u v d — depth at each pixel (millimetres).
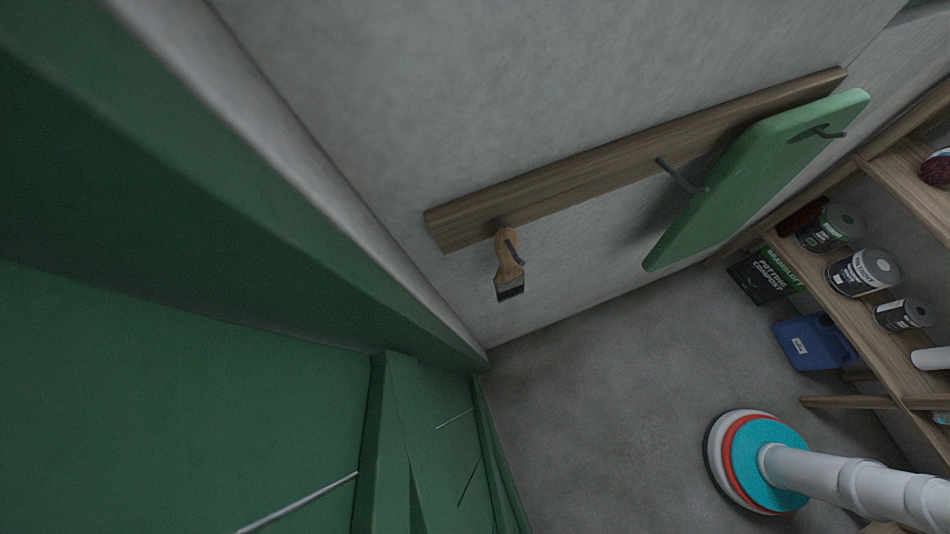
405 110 203
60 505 69
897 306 795
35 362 76
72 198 78
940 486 483
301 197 162
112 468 85
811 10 234
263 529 131
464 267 475
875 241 901
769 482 911
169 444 107
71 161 70
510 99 225
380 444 238
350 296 206
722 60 261
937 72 455
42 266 91
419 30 161
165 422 109
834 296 920
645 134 313
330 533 170
